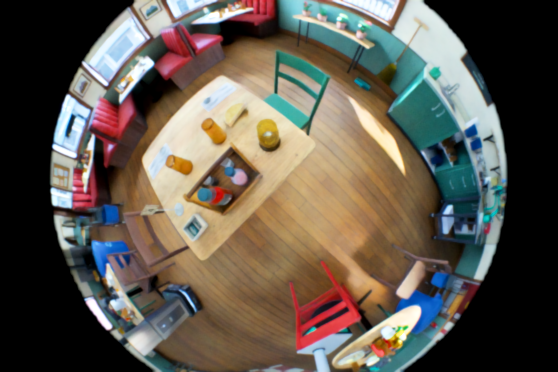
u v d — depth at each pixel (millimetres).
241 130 606
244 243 1236
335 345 694
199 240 531
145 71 831
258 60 1620
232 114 587
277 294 1136
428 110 773
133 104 1154
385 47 882
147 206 344
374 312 996
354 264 1161
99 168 1223
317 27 1287
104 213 983
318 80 633
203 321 1039
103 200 1132
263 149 576
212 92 656
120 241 1143
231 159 576
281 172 570
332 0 632
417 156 1324
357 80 1523
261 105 625
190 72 1448
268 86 1513
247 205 552
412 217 1201
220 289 1148
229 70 1603
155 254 1208
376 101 1465
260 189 561
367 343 351
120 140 1114
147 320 335
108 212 962
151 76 1481
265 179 567
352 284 1118
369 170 1314
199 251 523
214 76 1596
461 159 635
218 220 545
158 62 1261
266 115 615
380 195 1268
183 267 1189
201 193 355
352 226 1231
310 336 406
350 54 1413
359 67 1505
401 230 1187
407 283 669
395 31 544
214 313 1078
